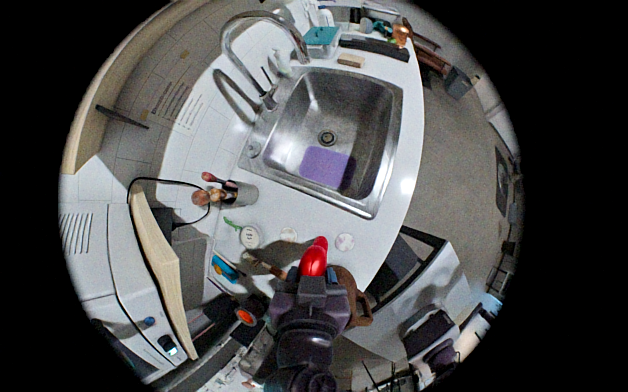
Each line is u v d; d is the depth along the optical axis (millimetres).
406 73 248
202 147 323
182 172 295
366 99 408
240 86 318
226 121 354
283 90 414
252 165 446
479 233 527
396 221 304
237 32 159
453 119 654
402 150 295
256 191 423
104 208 80
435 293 232
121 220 104
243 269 462
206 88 230
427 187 900
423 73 612
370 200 329
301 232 392
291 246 401
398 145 298
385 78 288
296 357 61
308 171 553
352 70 328
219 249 502
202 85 214
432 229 869
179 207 322
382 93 330
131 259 77
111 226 78
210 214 460
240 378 1421
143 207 130
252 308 352
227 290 497
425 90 769
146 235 97
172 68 117
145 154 175
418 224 935
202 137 307
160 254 90
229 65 235
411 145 283
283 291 147
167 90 145
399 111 284
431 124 822
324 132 536
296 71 398
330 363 57
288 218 405
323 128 537
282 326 102
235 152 457
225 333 1065
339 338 1122
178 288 104
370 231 329
